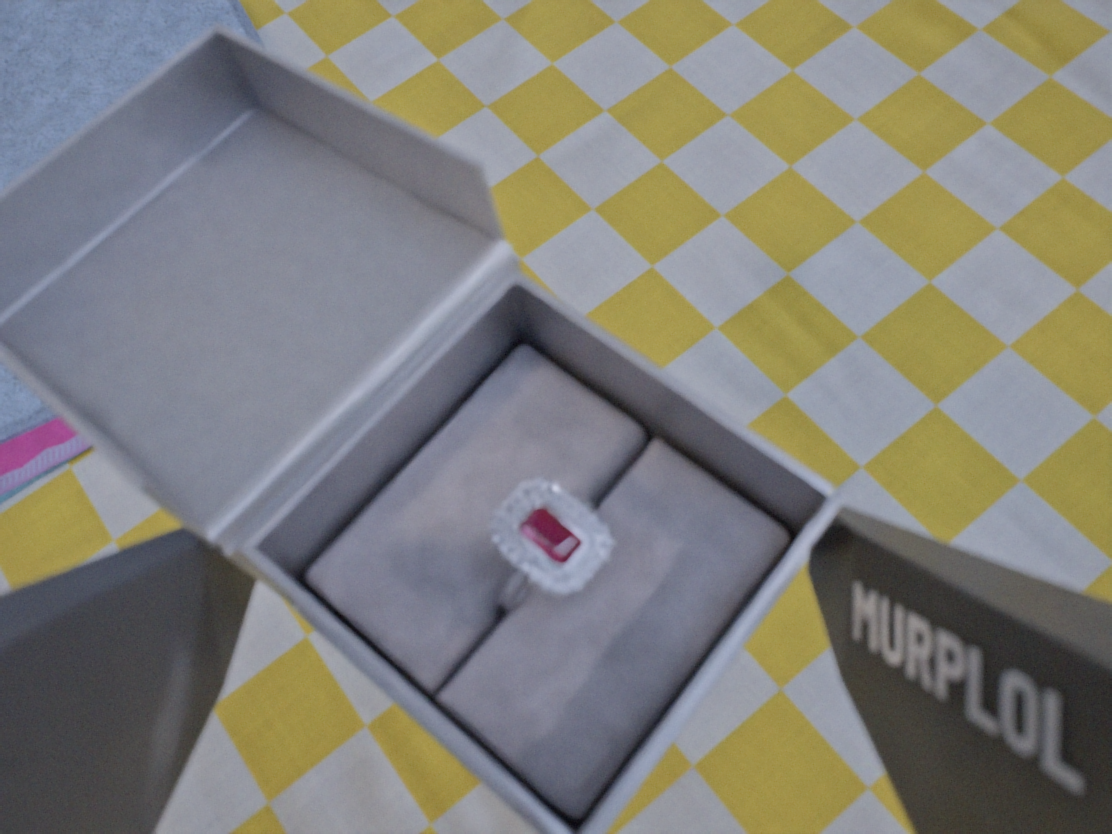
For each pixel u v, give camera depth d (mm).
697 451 108
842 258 244
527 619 102
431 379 104
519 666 100
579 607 102
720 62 276
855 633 95
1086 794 63
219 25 115
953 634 78
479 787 196
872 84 267
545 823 82
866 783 190
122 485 232
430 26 291
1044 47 268
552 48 283
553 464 110
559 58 281
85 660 75
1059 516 210
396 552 106
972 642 75
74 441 235
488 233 106
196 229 115
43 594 77
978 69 266
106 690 78
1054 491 213
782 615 206
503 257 106
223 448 98
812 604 206
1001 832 73
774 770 193
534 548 95
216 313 107
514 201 260
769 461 97
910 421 223
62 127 279
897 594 87
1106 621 69
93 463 236
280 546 99
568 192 260
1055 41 268
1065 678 65
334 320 104
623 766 104
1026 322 231
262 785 200
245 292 108
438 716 86
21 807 69
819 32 277
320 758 201
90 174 112
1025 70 265
